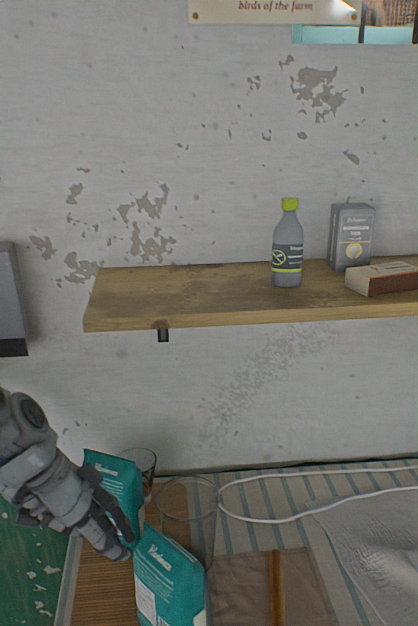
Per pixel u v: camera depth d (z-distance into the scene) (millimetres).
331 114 983
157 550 792
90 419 1172
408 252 1101
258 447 1248
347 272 903
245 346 1144
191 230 1036
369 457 1292
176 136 969
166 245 1042
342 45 941
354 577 949
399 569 946
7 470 647
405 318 1159
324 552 1006
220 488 1165
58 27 886
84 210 1001
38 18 878
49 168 967
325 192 1036
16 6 868
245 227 1045
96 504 769
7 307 969
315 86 962
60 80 916
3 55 892
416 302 835
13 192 976
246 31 917
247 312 810
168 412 1187
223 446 1237
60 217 1001
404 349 1188
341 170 1023
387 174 1036
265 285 925
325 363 1181
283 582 923
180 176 996
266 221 1045
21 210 990
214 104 955
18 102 922
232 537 1043
